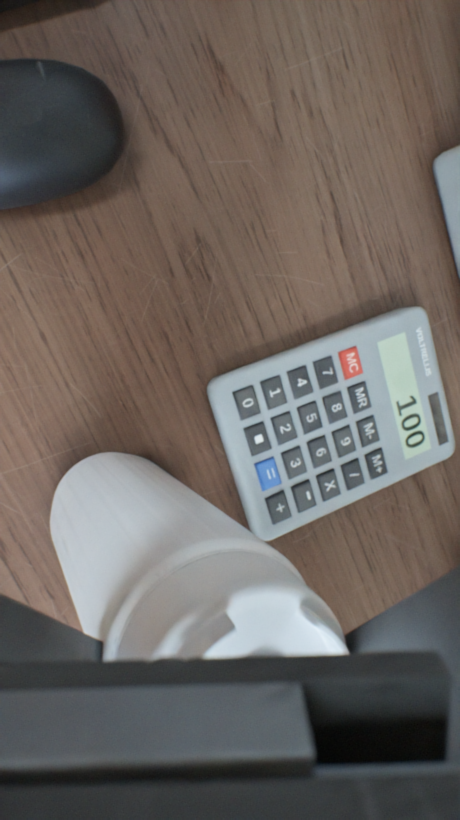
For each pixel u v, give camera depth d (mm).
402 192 360
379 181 353
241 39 311
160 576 152
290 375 324
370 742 52
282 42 320
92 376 299
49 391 292
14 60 247
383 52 345
